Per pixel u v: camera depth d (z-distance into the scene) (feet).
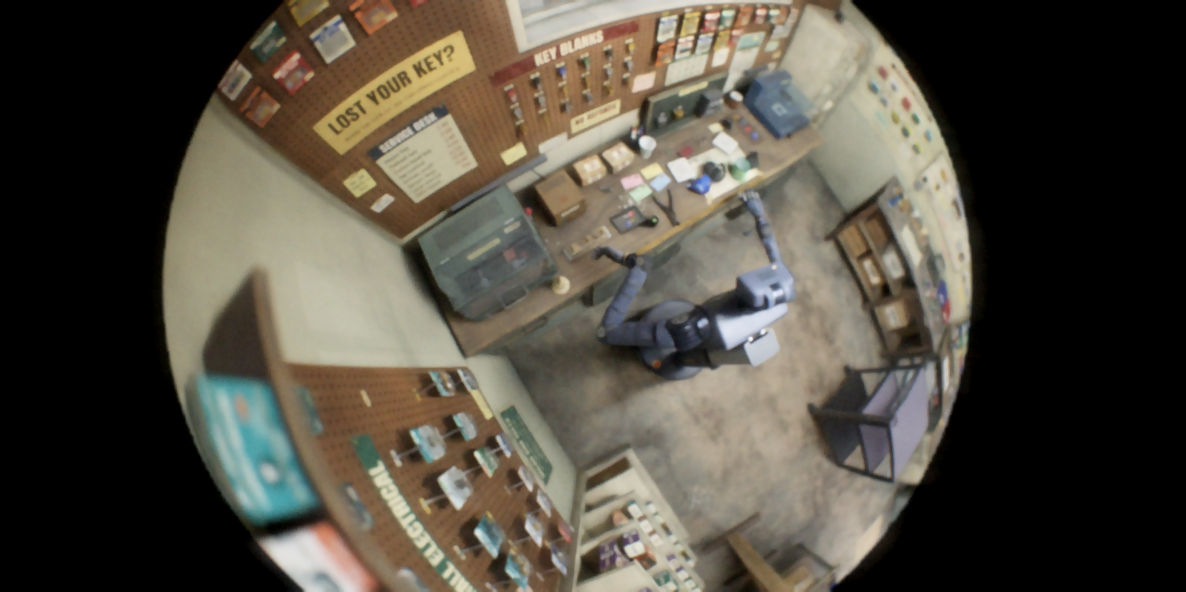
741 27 3.715
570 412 7.564
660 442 7.228
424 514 1.894
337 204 3.373
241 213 1.532
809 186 8.284
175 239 0.651
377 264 3.821
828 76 4.160
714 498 6.736
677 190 5.315
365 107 2.454
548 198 4.915
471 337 5.061
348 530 0.621
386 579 0.576
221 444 0.367
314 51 1.529
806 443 6.745
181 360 0.565
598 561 3.556
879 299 6.764
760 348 3.347
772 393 7.195
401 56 2.205
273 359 0.760
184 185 0.714
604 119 4.825
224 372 0.756
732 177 5.278
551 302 5.081
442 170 3.982
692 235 7.867
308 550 0.435
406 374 3.029
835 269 7.682
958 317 3.456
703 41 3.747
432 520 1.919
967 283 2.683
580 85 3.855
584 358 7.814
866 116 5.079
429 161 3.697
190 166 0.762
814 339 7.354
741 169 5.231
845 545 5.245
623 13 2.972
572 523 4.382
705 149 5.455
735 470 6.854
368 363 2.572
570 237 5.276
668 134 5.511
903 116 3.598
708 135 5.518
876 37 2.455
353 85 2.150
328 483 0.693
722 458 6.972
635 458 6.898
